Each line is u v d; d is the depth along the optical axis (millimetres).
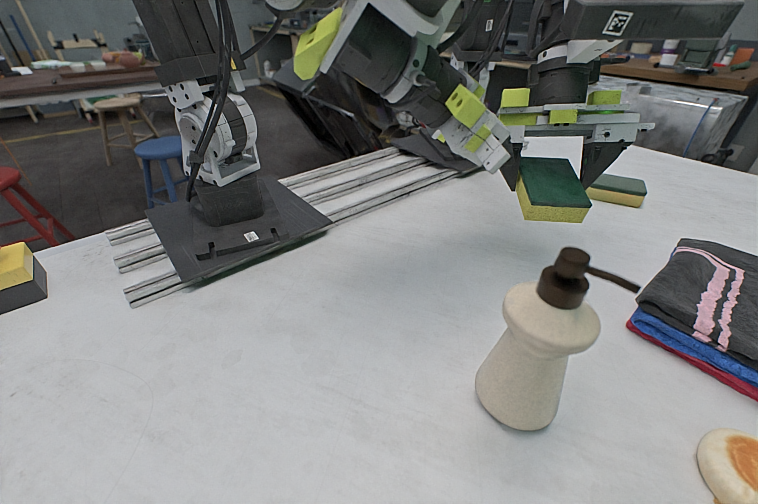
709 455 269
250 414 316
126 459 285
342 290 450
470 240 544
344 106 2296
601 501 261
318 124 2747
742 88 1386
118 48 4110
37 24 3635
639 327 377
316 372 351
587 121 396
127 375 348
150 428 305
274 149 2990
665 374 349
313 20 3686
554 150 868
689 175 745
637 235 555
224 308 424
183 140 454
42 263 496
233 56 428
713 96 993
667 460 284
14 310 421
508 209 624
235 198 497
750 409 320
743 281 396
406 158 824
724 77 1422
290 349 374
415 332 393
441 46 307
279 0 280
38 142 3134
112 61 2077
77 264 494
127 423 309
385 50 280
